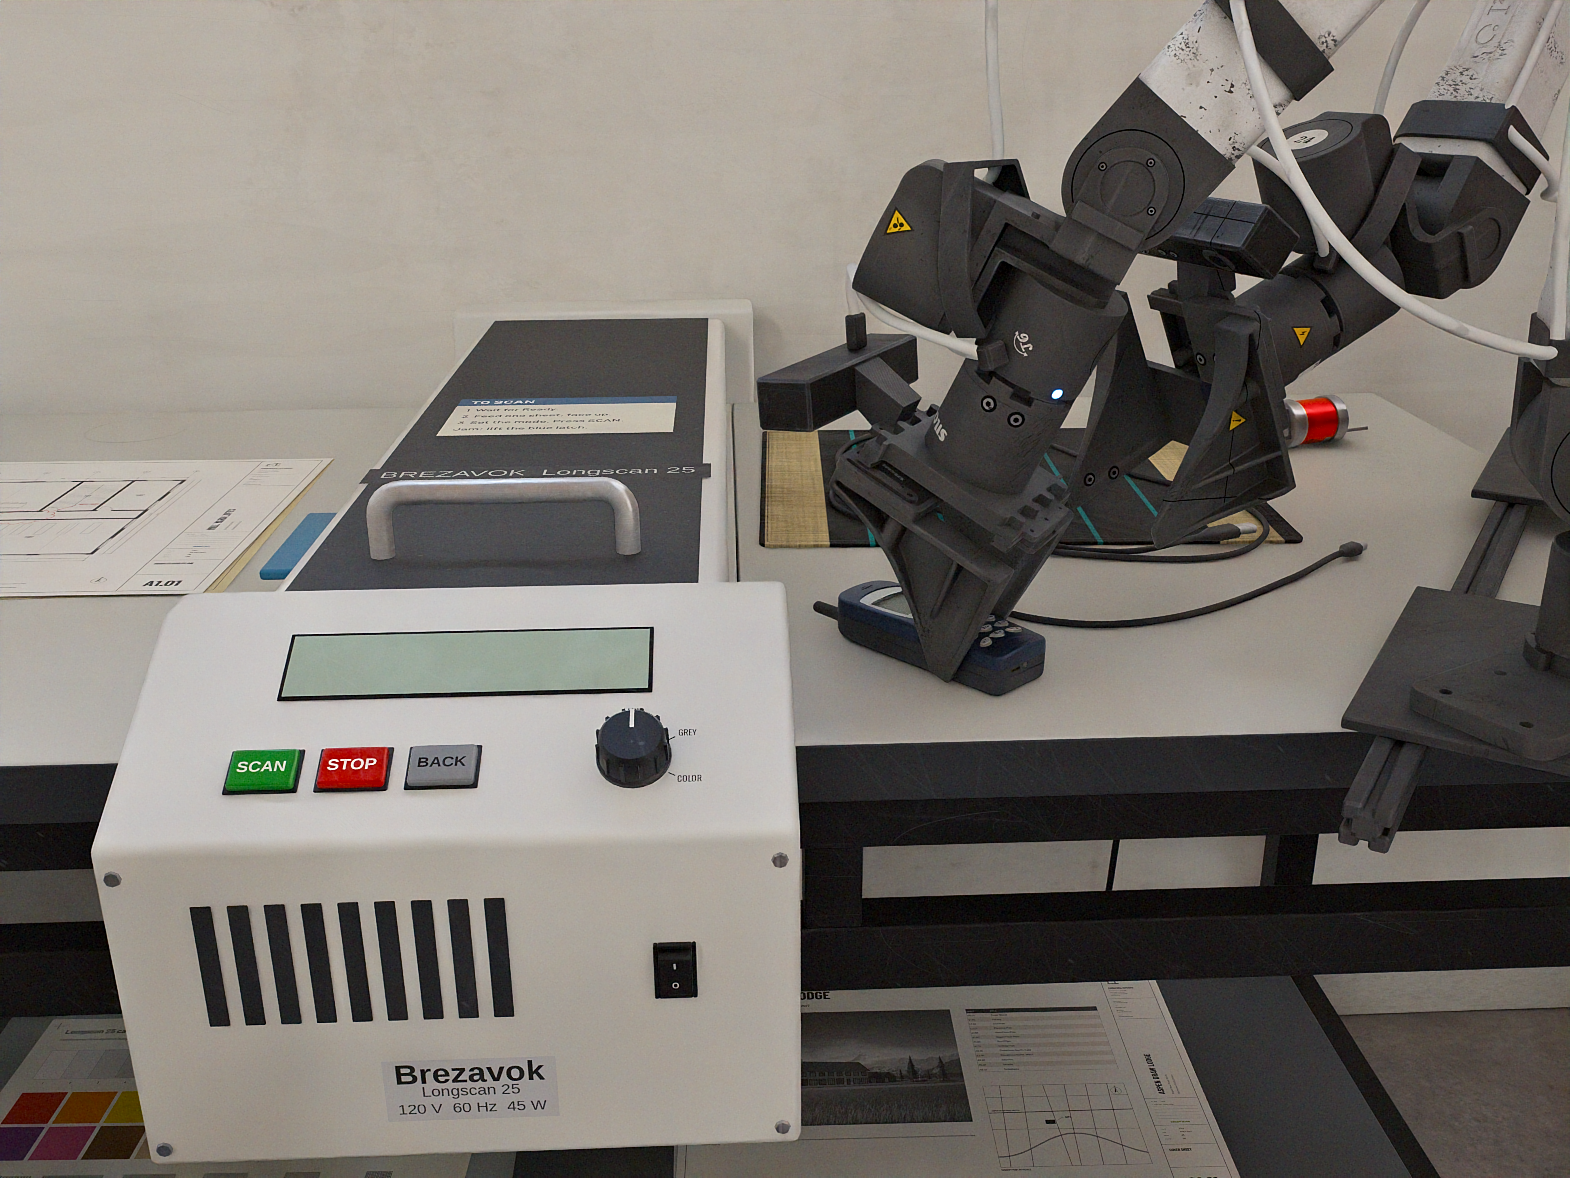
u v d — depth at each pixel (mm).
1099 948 785
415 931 575
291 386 1415
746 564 945
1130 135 636
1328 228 575
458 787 579
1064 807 748
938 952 781
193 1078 596
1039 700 751
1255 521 1014
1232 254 733
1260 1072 1326
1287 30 611
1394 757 653
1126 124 635
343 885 568
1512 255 1426
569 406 1012
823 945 776
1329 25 612
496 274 1387
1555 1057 1648
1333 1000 1711
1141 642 821
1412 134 849
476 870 568
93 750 703
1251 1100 1292
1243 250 722
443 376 1418
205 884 565
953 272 673
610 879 572
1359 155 779
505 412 997
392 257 1377
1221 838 1641
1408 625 772
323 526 835
